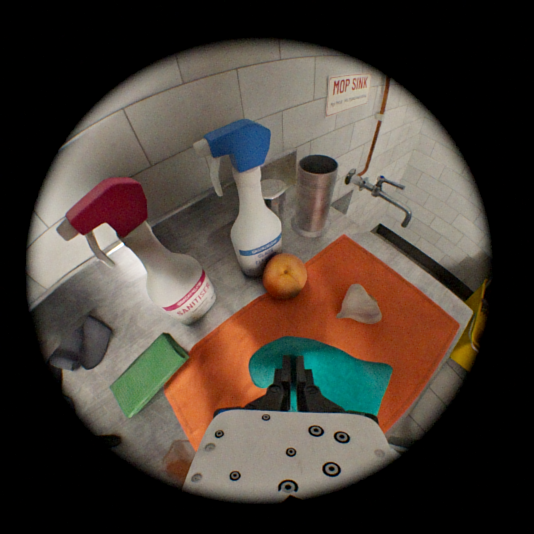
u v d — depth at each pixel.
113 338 0.367
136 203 0.194
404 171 1.132
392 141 0.796
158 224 0.386
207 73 0.279
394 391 0.276
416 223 1.259
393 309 0.345
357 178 0.724
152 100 0.263
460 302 0.334
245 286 0.401
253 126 0.205
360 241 0.433
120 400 0.288
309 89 0.407
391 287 0.367
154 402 0.302
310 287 0.378
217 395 0.301
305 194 0.373
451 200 0.988
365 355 0.310
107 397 0.308
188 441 0.268
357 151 0.685
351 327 0.337
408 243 1.394
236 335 0.349
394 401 0.269
